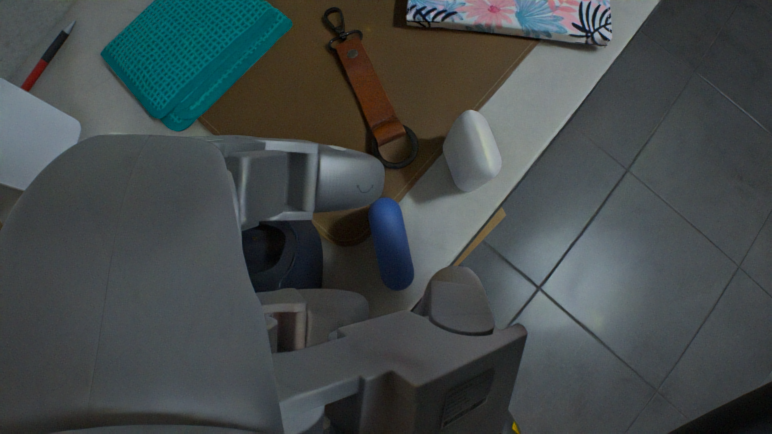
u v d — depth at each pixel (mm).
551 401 1069
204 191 63
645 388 1045
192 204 58
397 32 334
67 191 51
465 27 321
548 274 1134
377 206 265
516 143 311
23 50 382
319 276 297
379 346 74
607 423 1040
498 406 85
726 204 1111
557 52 322
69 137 343
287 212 140
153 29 352
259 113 333
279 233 294
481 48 324
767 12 1208
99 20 381
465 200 307
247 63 338
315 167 141
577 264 1130
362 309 171
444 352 74
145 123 349
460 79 320
